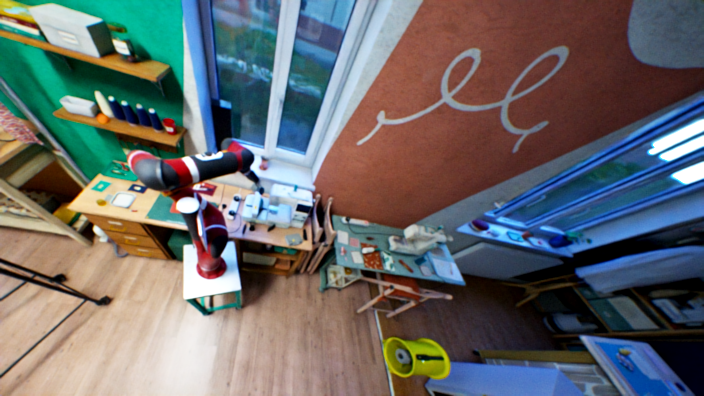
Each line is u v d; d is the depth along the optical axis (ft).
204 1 2.886
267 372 5.166
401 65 2.856
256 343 5.476
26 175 3.988
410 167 4.365
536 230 7.108
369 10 2.865
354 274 6.010
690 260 5.422
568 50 2.618
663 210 5.625
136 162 1.842
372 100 3.269
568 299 8.293
